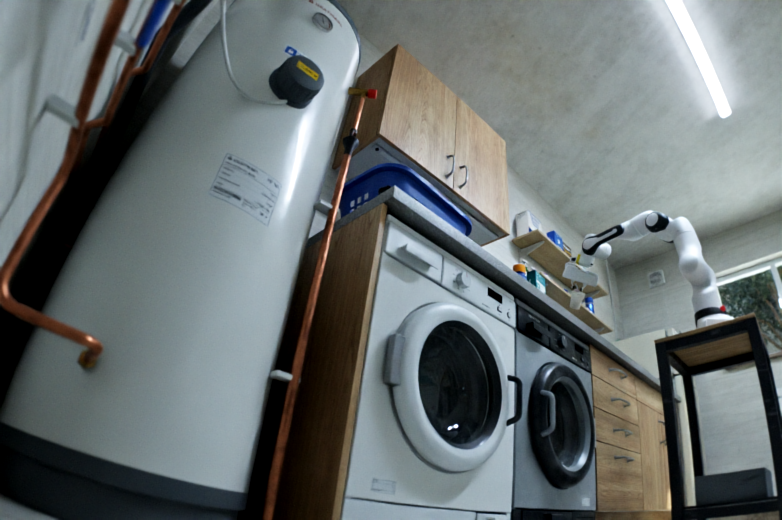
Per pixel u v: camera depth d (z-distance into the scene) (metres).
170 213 0.776
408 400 0.963
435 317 1.115
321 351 1.074
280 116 1.014
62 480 0.515
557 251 2.905
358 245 1.180
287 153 1.001
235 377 0.753
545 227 3.390
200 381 0.689
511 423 1.172
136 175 0.821
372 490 0.857
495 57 2.541
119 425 0.579
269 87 1.026
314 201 1.122
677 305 3.668
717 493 1.158
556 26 2.300
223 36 0.848
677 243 1.800
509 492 1.152
